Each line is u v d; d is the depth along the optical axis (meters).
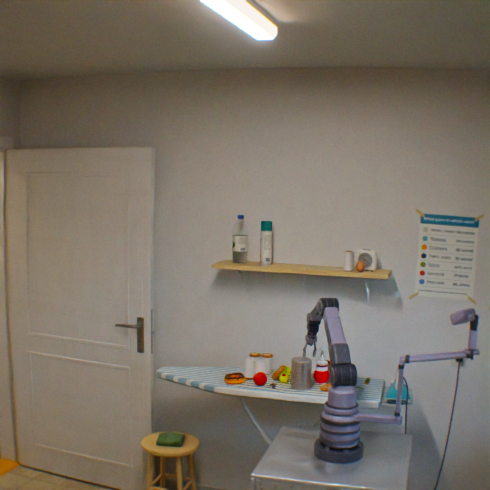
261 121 3.536
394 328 3.439
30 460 4.038
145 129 3.728
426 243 3.351
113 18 2.359
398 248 3.396
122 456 3.805
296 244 3.546
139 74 3.708
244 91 3.546
